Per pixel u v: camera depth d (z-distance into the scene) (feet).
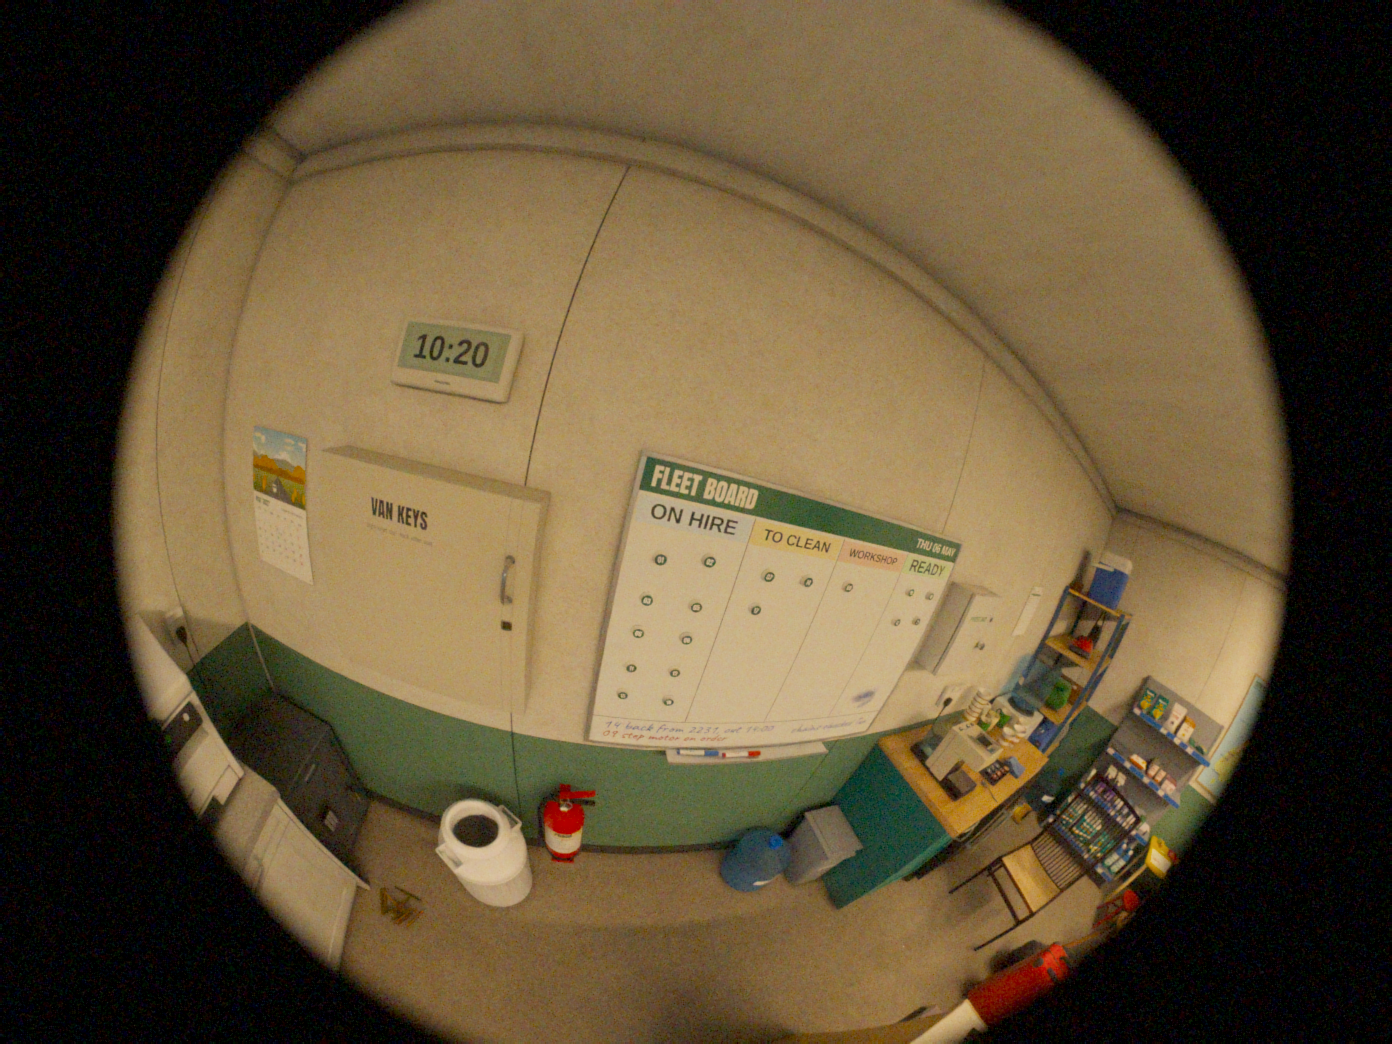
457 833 2.496
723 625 2.800
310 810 1.187
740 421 2.442
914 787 3.161
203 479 0.945
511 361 1.897
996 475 3.262
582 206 1.769
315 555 1.849
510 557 1.982
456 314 1.787
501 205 1.613
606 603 2.576
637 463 2.362
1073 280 1.297
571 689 2.715
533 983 1.115
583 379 2.134
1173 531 3.246
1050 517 3.926
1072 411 3.143
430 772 2.654
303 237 1.024
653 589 2.578
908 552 3.089
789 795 4.013
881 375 2.592
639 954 2.027
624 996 1.290
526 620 2.123
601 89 1.116
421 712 2.447
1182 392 1.031
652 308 2.103
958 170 1.105
